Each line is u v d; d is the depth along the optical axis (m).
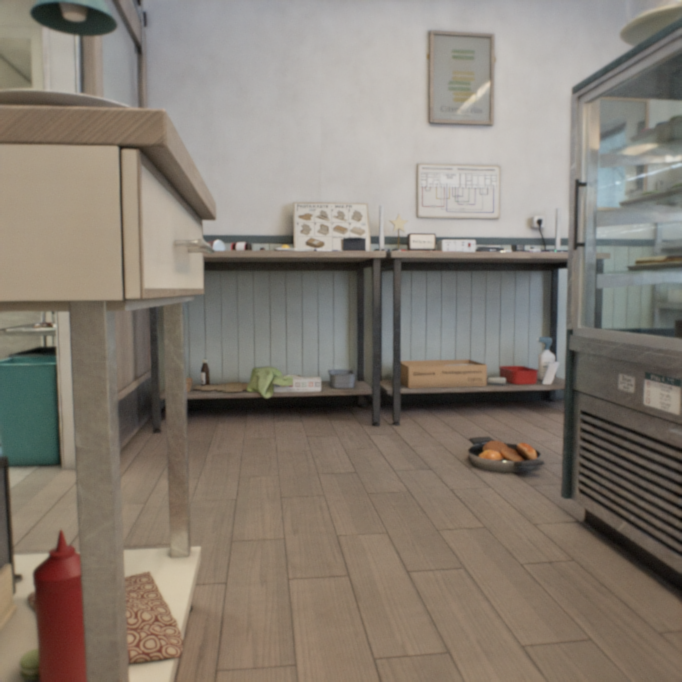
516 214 3.770
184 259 1.010
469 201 3.712
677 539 1.427
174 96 3.458
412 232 3.696
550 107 3.741
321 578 1.502
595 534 1.759
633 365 1.518
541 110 3.735
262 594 1.423
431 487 2.191
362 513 1.940
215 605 1.372
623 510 1.578
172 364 1.288
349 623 1.297
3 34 3.305
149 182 0.699
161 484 2.231
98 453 0.668
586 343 1.714
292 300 3.635
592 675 1.111
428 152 3.669
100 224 0.634
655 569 1.514
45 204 0.626
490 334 3.808
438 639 1.235
